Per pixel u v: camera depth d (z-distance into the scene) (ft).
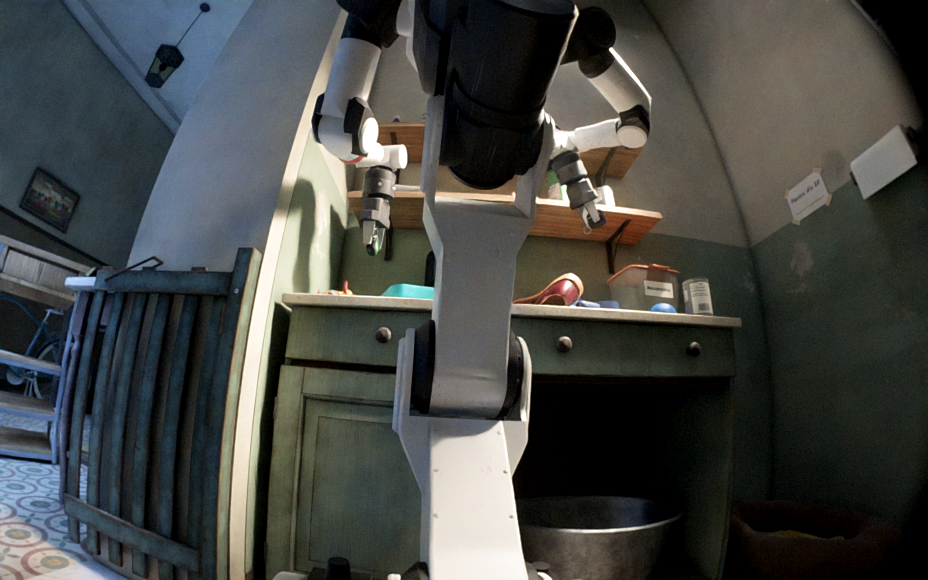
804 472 2.604
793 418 2.969
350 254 4.397
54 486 2.949
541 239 4.258
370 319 2.615
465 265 1.572
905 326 1.482
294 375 2.549
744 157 3.887
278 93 2.940
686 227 4.164
